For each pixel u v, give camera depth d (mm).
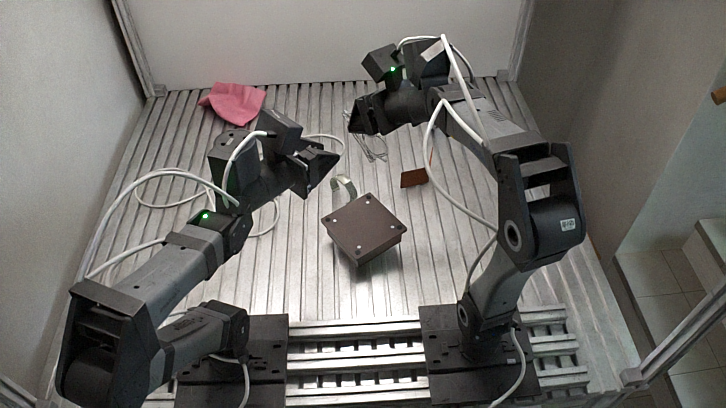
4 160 825
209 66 1399
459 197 1141
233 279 985
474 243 1063
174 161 1230
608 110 1780
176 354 572
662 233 1718
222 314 705
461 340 826
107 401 454
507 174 520
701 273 1688
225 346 705
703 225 1654
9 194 836
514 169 506
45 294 929
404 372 850
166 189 1161
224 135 680
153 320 514
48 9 971
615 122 1736
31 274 888
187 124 1334
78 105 1101
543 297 953
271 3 1273
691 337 678
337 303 961
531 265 556
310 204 1127
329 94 1426
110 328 475
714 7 1175
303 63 1417
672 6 1350
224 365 758
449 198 591
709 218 1676
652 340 1545
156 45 1333
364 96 825
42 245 933
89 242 1047
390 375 846
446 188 1178
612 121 1757
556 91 1950
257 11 1286
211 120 1345
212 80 1435
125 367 467
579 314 925
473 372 812
